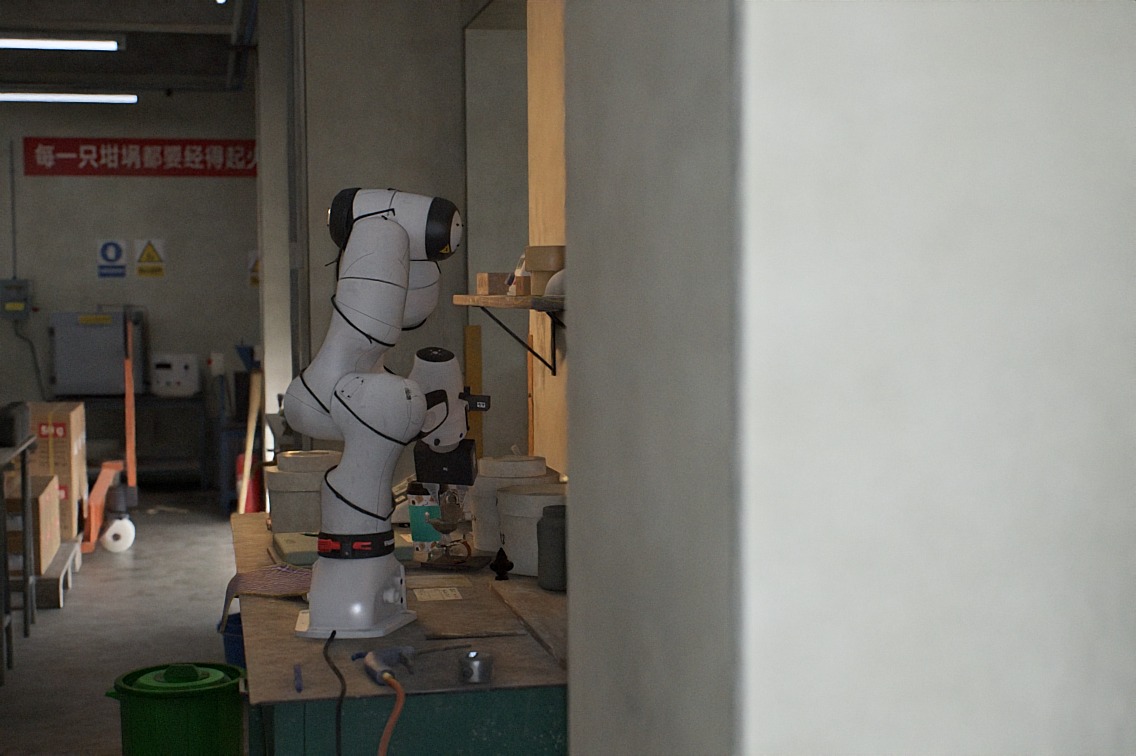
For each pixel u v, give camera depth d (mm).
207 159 11306
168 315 11319
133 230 11233
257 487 9405
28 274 11106
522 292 3332
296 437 5404
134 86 11045
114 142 11168
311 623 2509
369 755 2172
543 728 2221
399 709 2107
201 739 3874
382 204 2684
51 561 7312
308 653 2378
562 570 2748
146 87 11064
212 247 11353
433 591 2849
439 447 3073
